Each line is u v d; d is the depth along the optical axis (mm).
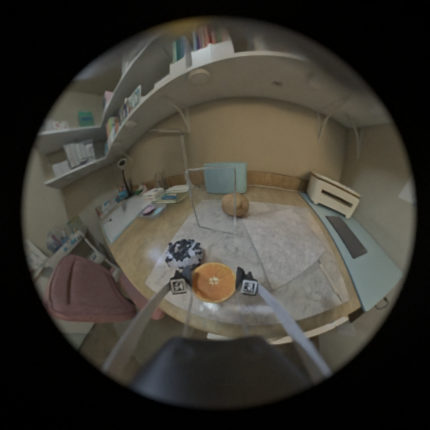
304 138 248
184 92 146
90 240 322
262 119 281
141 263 163
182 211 350
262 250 181
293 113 180
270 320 60
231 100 240
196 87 129
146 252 194
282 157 381
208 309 95
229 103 257
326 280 66
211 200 392
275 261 152
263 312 77
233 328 63
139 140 461
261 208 315
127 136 298
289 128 255
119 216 378
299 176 400
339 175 227
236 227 253
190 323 70
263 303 91
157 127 391
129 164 645
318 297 51
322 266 92
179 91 130
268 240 200
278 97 139
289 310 62
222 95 208
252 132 351
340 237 117
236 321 72
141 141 469
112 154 373
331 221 180
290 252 159
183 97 182
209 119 347
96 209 418
